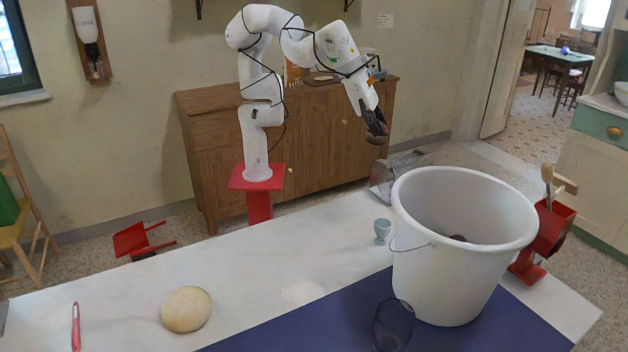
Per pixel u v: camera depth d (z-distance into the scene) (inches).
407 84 114.97
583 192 80.80
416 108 122.41
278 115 50.95
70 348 26.57
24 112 65.19
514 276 34.43
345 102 86.83
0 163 66.63
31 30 59.68
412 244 26.52
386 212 44.18
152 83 76.08
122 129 77.21
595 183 77.66
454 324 28.71
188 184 92.07
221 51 80.56
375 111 38.11
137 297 31.79
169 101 79.83
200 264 35.90
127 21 67.85
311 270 35.47
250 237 39.79
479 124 135.38
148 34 71.05
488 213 31.28
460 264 24.33
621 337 59.08
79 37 61.97
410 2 100.41
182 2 71.46
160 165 85.77
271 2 80.91
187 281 33.81
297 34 40.05
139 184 85.16
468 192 32.17
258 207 58.70
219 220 84.19
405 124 123.31
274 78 49.32
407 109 120.37
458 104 129.83
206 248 38.04
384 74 33.88
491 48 120.31
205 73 81.08
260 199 57.86
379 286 33.57
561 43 203.99
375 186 46.53
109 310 30.28
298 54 35.49
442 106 129.04
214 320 29.96
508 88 134.85
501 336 28.31
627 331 60.09
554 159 124.86
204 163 75.35
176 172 88.80
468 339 28.22
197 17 74.14
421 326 29.52
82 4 61.71
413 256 26.91
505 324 29.36
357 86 34.19
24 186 66.72
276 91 49.57
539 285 33.23
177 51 75.65
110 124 75.36
